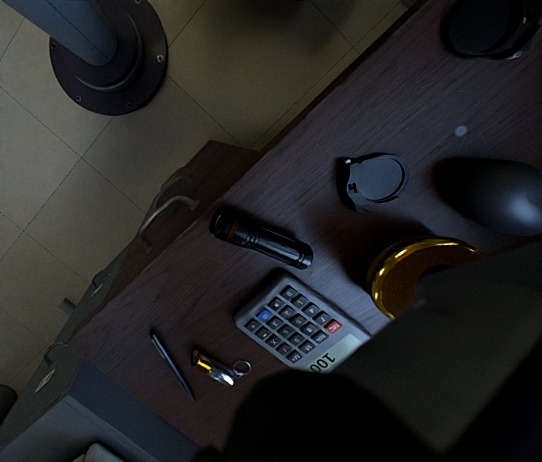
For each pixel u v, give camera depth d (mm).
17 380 1415
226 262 249
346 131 205
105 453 399
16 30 918
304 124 207
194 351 279
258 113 903
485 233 214
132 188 1032
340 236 229
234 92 893
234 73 877
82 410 402
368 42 810
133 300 273
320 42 824
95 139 994
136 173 1013
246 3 818
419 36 183
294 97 876
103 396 433
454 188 197
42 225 1126
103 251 1128
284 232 234
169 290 265
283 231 234
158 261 257
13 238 1162
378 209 219
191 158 973
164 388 302
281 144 213
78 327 308
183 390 300
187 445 474
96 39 629
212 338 275
